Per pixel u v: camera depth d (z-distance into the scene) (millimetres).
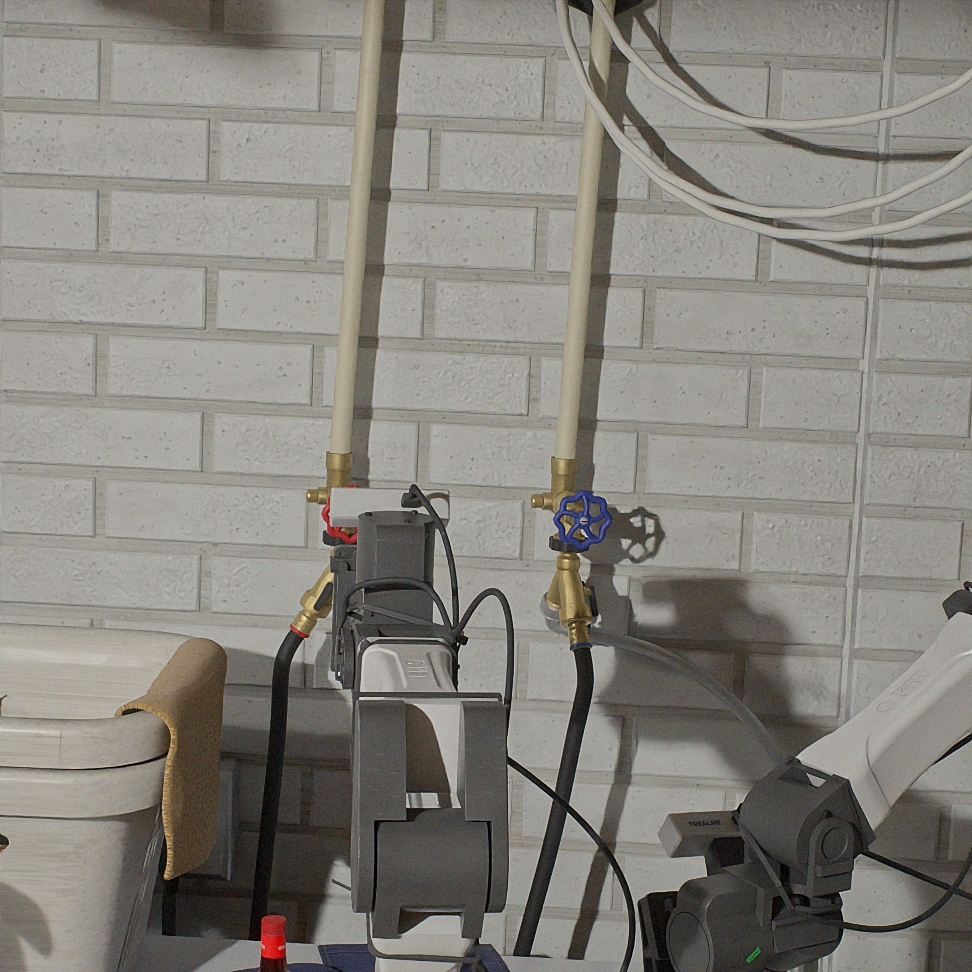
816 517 2325
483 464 2334
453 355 2318
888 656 2349
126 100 2294
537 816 2391
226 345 2328
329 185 2298
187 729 1917
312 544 2362
